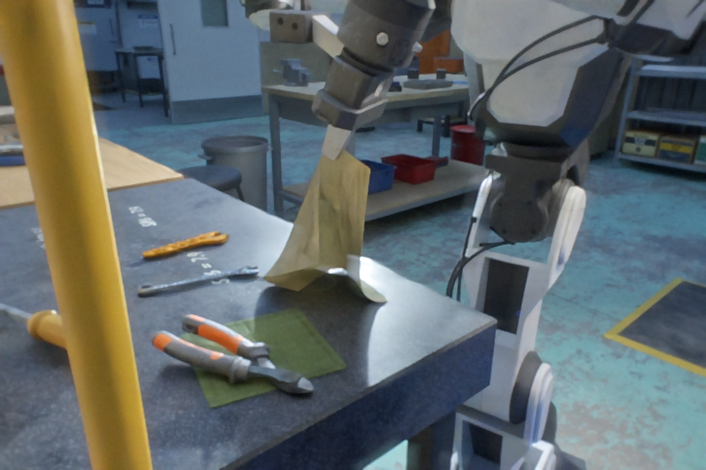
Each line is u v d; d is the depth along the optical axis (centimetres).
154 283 78.4
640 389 204.2
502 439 110.0
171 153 576.0
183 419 51.5
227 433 49.7
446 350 63.4
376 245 336.3
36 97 17.6
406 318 69.4
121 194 119.9
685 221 381.2
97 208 19.8
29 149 18.4
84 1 979.0
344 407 53.9
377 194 370.3
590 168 523.8
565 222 92.7
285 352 61.8
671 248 334.6
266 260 86.5
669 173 506.1
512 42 81.0
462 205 413.3
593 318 253.4
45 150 18.2
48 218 19.3
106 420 22.4
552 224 94.6
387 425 59.7
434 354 62.2
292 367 59.2
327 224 75.2
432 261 313.7
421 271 300.7
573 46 75.6
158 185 126.8
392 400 59.0
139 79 950.0
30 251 89.5
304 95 324.3
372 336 65.4
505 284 101.3
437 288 281.2
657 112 496.2
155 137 657.4
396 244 338.1
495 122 89.4
